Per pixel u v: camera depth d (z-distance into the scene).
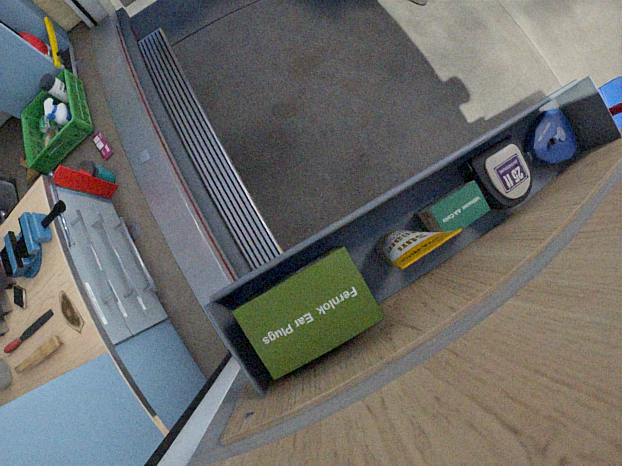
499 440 0.097
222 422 0.303
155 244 1.097
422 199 0.414
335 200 1.638
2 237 0.658
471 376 0.158
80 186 0.860
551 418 0.086
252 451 0.203
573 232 0.232
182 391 0.888
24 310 0.654
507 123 0.339
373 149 1.648
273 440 0.219
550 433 0.079
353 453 0.150
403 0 1.684
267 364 0.287
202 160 1.300
